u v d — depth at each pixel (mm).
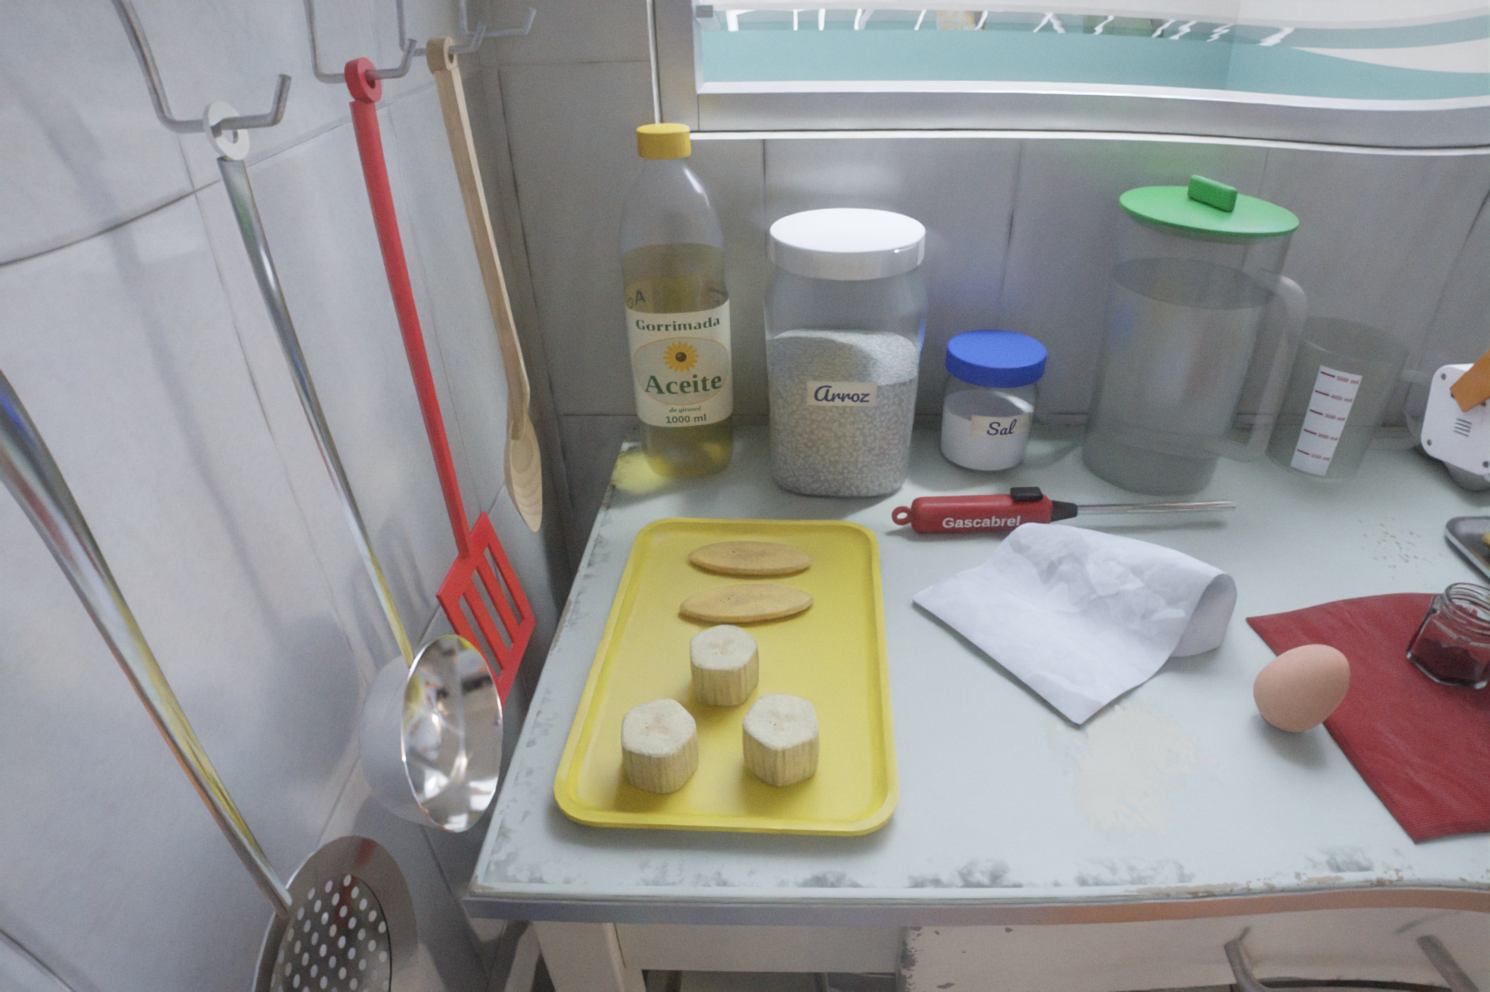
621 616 557
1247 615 564
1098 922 406
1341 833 420
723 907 402
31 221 251
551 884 408
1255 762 462
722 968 494
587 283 731
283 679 391
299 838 398
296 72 389
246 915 351
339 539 444
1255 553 621
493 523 674
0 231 243
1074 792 449
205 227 330
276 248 383
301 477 409
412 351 384
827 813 436
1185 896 398
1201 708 497
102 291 276
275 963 273
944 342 755
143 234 294
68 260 262
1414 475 710
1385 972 465
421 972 528
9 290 244
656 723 448
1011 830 431
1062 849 421
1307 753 465
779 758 436
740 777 455
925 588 592
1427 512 662
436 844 562
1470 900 398
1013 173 675
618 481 714
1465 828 415
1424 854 407
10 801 246
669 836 430
